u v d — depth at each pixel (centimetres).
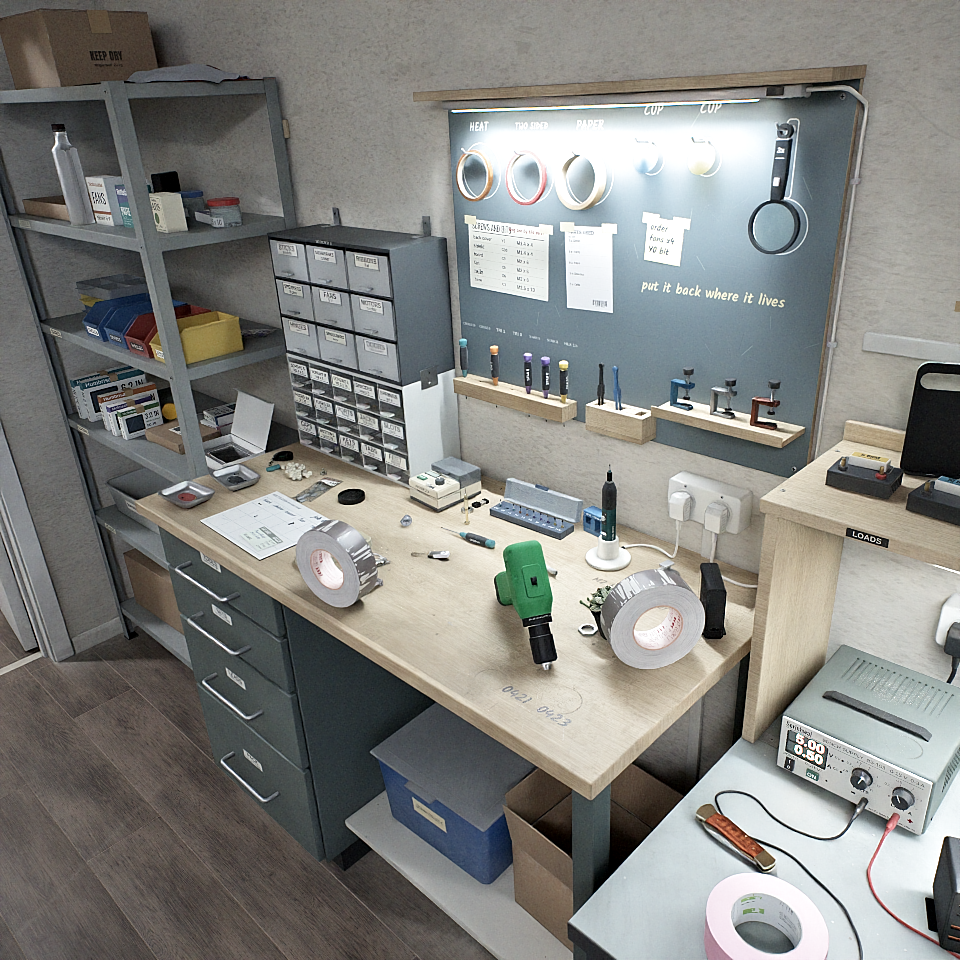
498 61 152.3
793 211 119.8
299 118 197.5
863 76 111.3
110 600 297.3
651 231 139.9
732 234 130.2
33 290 248.5
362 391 189.1
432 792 176.5
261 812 223.2
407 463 198.1
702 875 108.3
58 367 259.1
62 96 187.4
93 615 294.3
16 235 241.7
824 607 135.8
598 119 139.8
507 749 186.4
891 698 122.2
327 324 190.6
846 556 137.3
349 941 188.4
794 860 109.8
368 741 195.2
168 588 268.6
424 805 181.8
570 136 144.8
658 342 146.4
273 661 173.8
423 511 178.8
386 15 167.5
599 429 156.6
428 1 158.9
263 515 180.2
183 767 239.8
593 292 152.5
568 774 109.7
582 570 153.9
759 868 108.5
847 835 113.0
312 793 186.9
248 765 206.7
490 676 127.5
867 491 110.4
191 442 204.4
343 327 185.8
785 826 114.5
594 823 116.4
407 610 144.8
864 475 110.7
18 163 241.7
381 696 194.3
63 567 282.1
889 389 123.4
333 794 191.5
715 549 154.6
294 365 205.6
